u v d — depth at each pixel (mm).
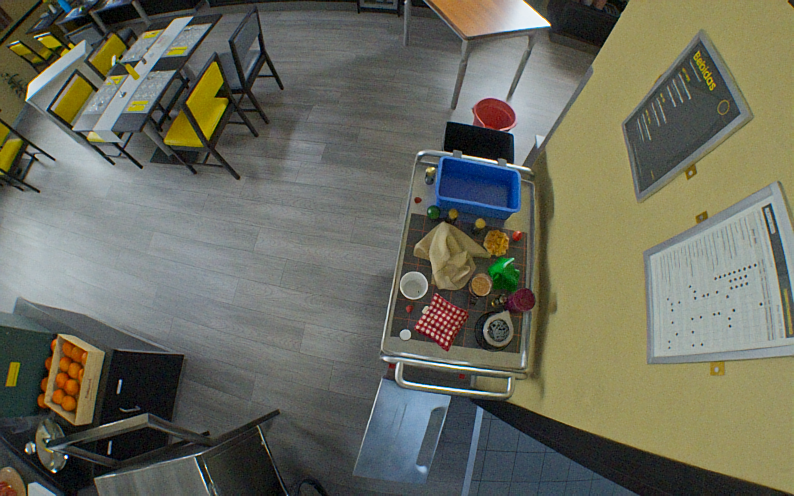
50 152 2383
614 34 715
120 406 1126
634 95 639
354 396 1735
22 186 2233
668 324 459
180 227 2082
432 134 2375
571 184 983
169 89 2605
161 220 2100
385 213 2138
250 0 2861
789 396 204
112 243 2026
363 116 2429
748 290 300
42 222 2082
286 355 1807
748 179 319
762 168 293
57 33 2768
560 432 720
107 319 1817
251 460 1134
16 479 669
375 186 2208
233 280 1958
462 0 1907
